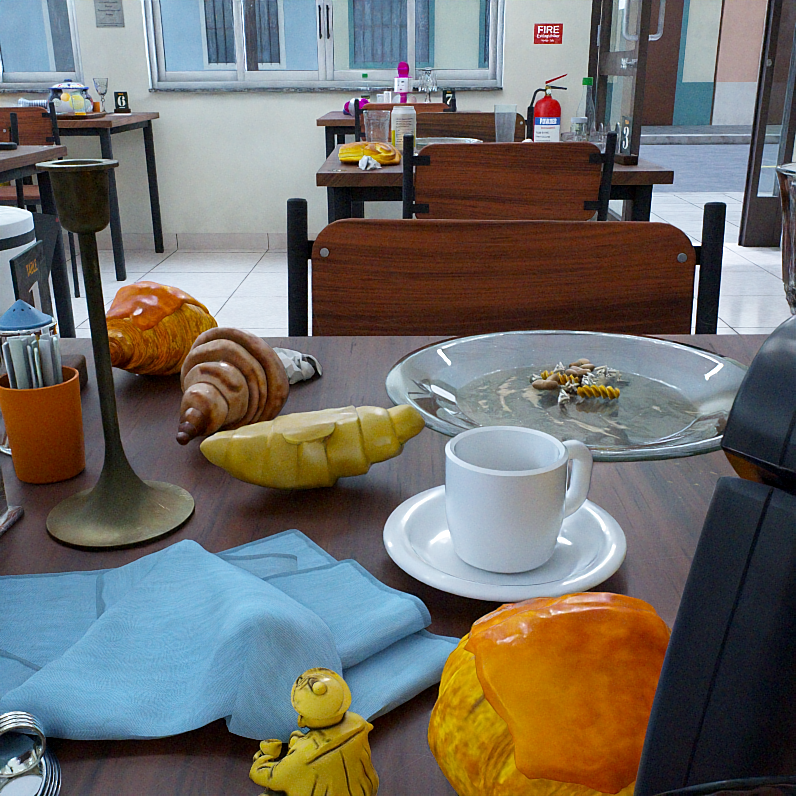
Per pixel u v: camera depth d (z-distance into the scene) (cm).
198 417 53.2
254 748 31.0
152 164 486.3
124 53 479.0
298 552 43.3
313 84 486.7
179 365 66.9
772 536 10.3
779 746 10.4
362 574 41.2
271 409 57.1
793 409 10.3
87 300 42.9
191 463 53.4
